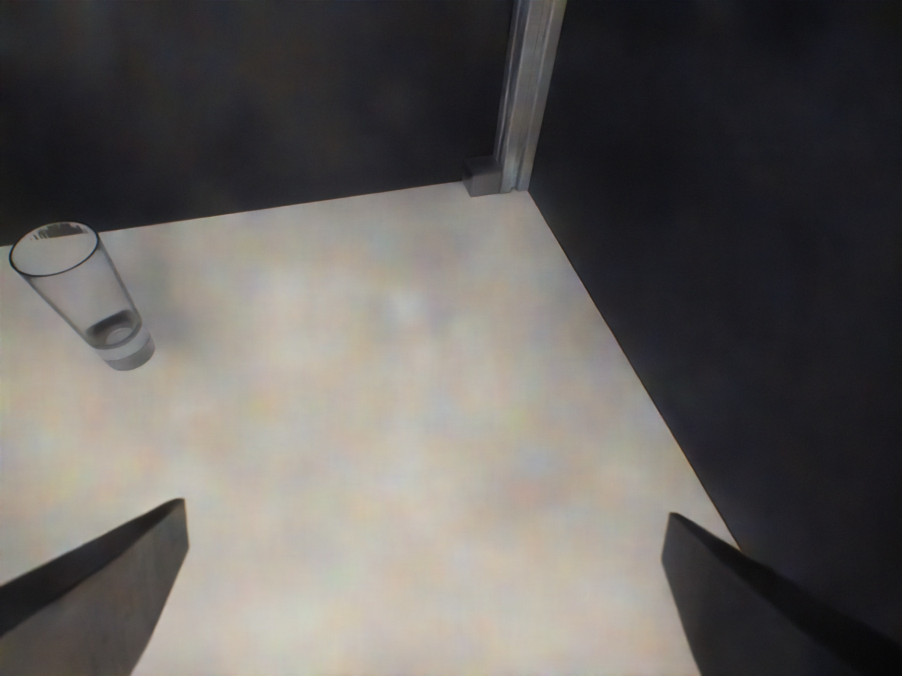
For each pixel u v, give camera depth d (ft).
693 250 1.404
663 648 1.303
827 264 1.046
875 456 1.030
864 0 0.886
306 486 1.480
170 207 2.016
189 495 1.442
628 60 1.502
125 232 2.011
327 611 1.299
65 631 0.215
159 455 1.503
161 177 1.914
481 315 1.892
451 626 1.299
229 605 1.292
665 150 1.430
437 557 1.392
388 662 1.245
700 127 1.293
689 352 1.503
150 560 0.267
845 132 0.960
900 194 0.893
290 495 1.462
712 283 1.361
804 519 1.229
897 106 0.871
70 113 1.663
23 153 1.711
